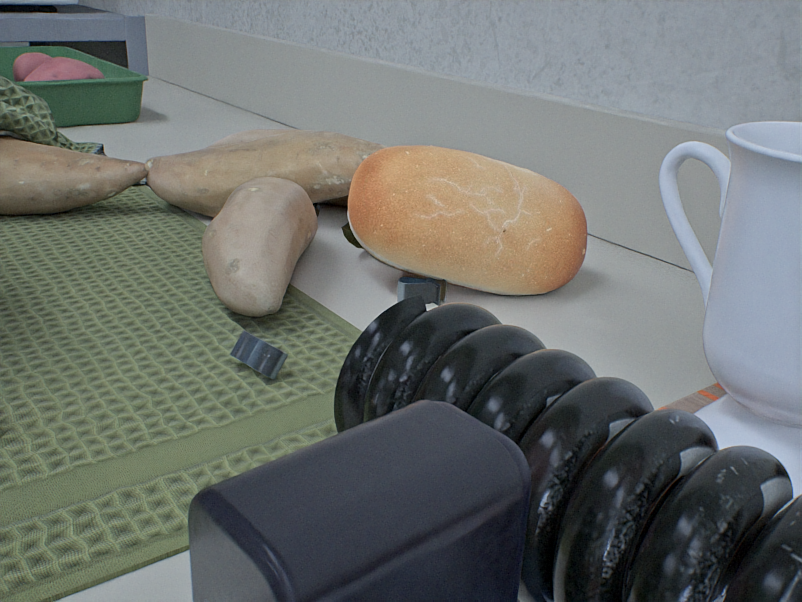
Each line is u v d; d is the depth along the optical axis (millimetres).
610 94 562
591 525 187
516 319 432
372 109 764
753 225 265
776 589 158
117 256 485
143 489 276
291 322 409
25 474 280
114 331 389
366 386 264
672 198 329
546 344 405
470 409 225
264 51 913
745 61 478
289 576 119
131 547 249
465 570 145
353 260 506
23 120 538
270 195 423
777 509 194
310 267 490
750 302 271
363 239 436
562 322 432
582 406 210
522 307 448
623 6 539
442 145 691
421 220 420
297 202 442
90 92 832
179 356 368
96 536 252
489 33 645
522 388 223
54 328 389
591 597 188
